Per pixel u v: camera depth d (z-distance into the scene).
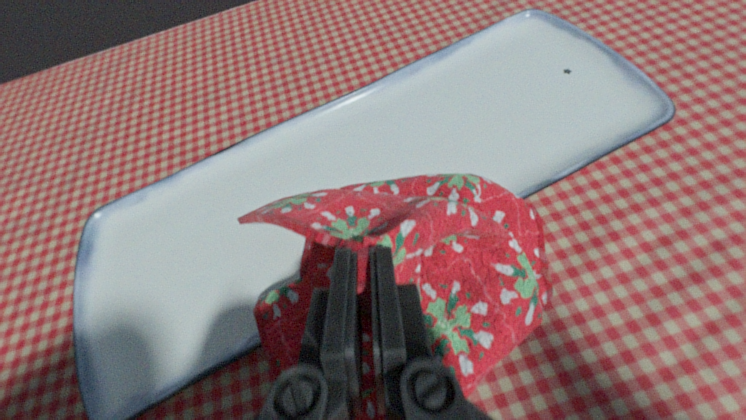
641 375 0.133
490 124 0.195
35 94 0.307
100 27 0.308
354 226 0.127
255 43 0.292
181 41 0.314
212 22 0.322
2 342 0.185
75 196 0.233
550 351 0.142
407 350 0.067
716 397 0.126
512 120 0.194
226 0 0.320
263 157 0.210
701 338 0.136
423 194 0.154
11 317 0.192
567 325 0.145
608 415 0.128
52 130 0.276
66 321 0.185
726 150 0.174
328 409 0.055
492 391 0.138
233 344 0.152
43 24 0.292
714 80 0.197
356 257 0.088
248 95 0.258
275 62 0.274
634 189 0.171
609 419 0.127
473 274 0.128
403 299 0.081
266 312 0.141
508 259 0.125
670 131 0.185
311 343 0.070
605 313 0.145
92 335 0.164
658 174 0.173
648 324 0.141
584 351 0.140
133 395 0.149
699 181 0.168
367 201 0.139
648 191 0.170
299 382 0.059
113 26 0.310
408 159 0.192
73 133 0.269
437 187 0.151
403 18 0.277
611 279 0.152
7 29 0.288
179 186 0.206
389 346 0.060
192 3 0.313
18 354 0.180
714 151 0.175
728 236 0.153
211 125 0.248
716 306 0.140
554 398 0.133
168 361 0.155
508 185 0.172
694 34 0.218
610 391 0.132
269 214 0.130
